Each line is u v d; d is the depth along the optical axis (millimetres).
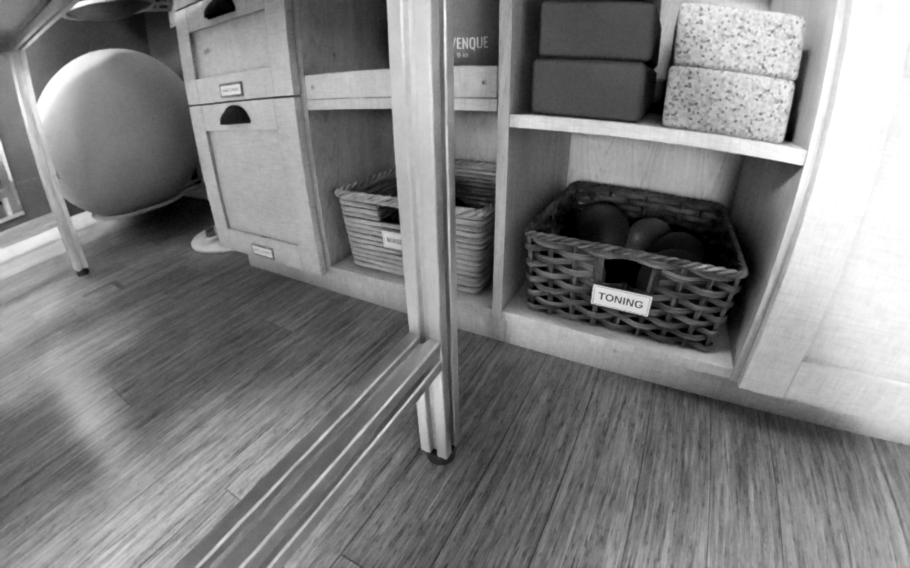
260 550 223
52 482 439
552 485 503
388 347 770
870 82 312
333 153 784
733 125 426
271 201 835
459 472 524
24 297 925
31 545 349
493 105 543
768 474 486
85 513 410
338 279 935
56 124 962
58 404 578
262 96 707
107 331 792
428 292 401
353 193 751
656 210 838
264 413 609
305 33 642
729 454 525
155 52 1507
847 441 514
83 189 1090
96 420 559
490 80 529
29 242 1248
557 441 569
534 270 660
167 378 668
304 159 733
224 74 730
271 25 625
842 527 393
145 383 651
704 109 434
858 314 416
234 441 554
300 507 256
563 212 815
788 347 471
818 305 432
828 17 332
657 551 411
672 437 563
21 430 511
